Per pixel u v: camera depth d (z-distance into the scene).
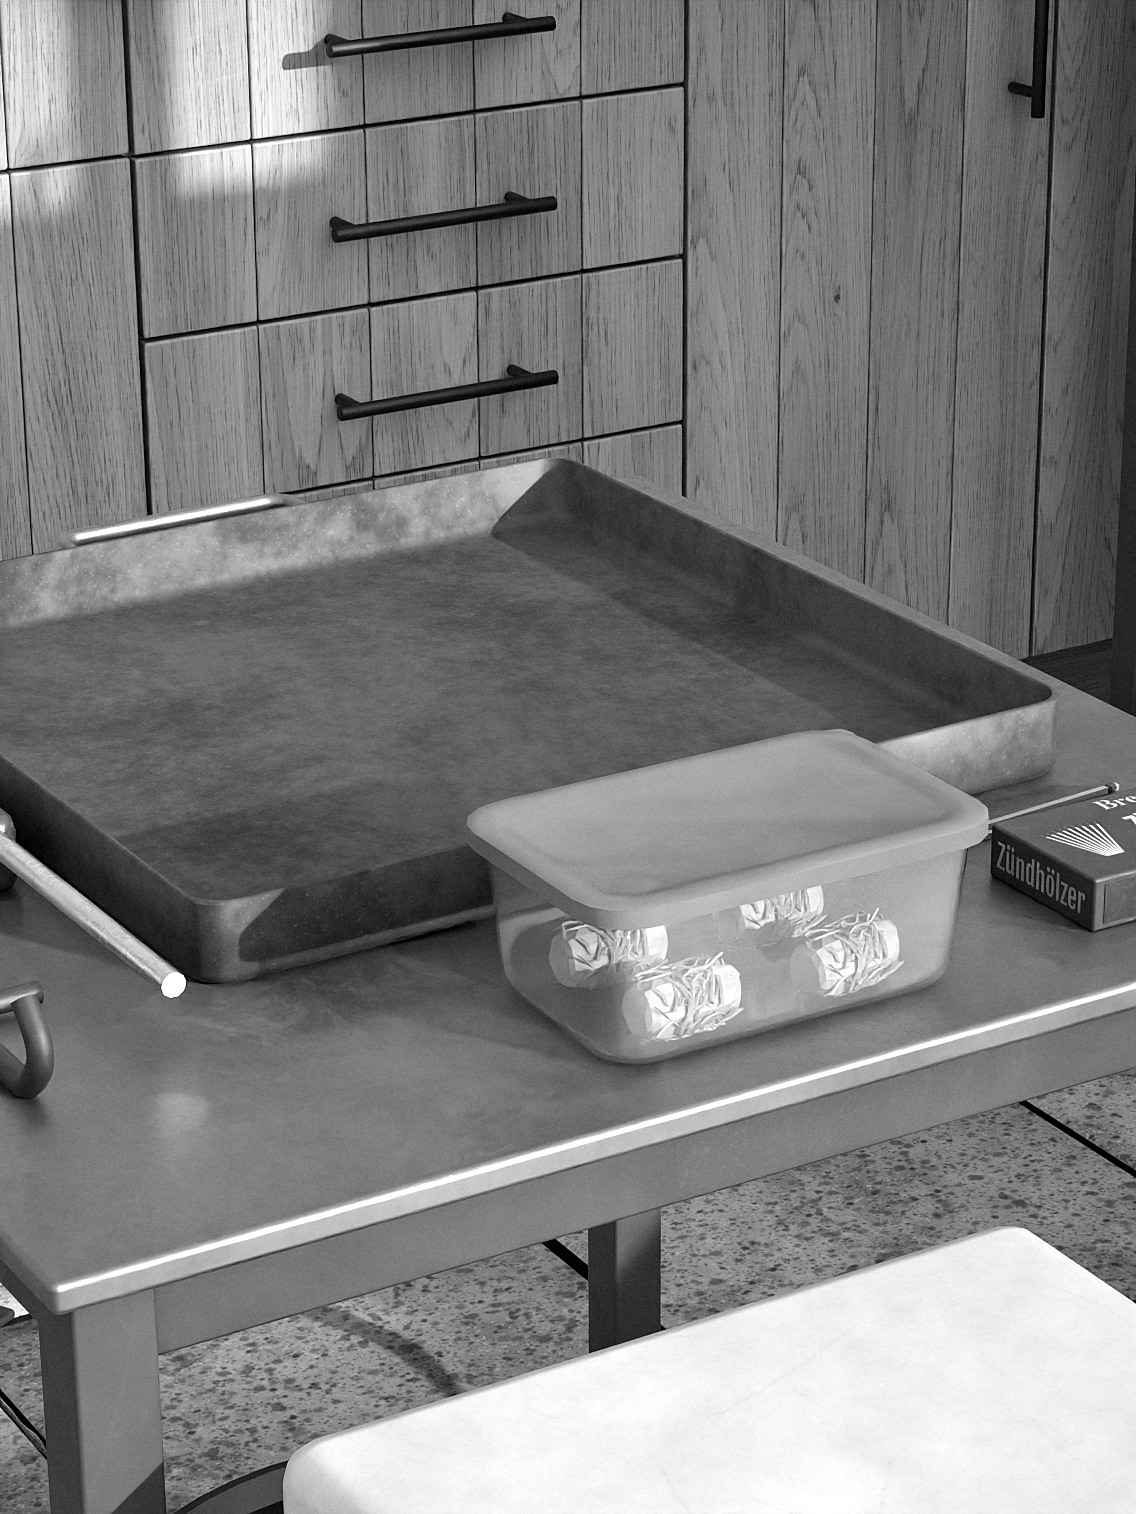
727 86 3.224
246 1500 1.863
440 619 1.775
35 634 1.760
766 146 3.263
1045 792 1.584
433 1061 1.357
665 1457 1.228
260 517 1.821
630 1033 1.368
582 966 1.394
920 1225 2.901
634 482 1.975
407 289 3.127
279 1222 1.250
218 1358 2.730
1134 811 1.507
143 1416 1.257
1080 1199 2.937
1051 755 1.593
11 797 1.532
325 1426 2.645
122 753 1.623
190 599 1.803
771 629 1.759
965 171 3.379
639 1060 1.356
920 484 3.464
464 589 1.814
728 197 3.260
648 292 3.249
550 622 1.770
